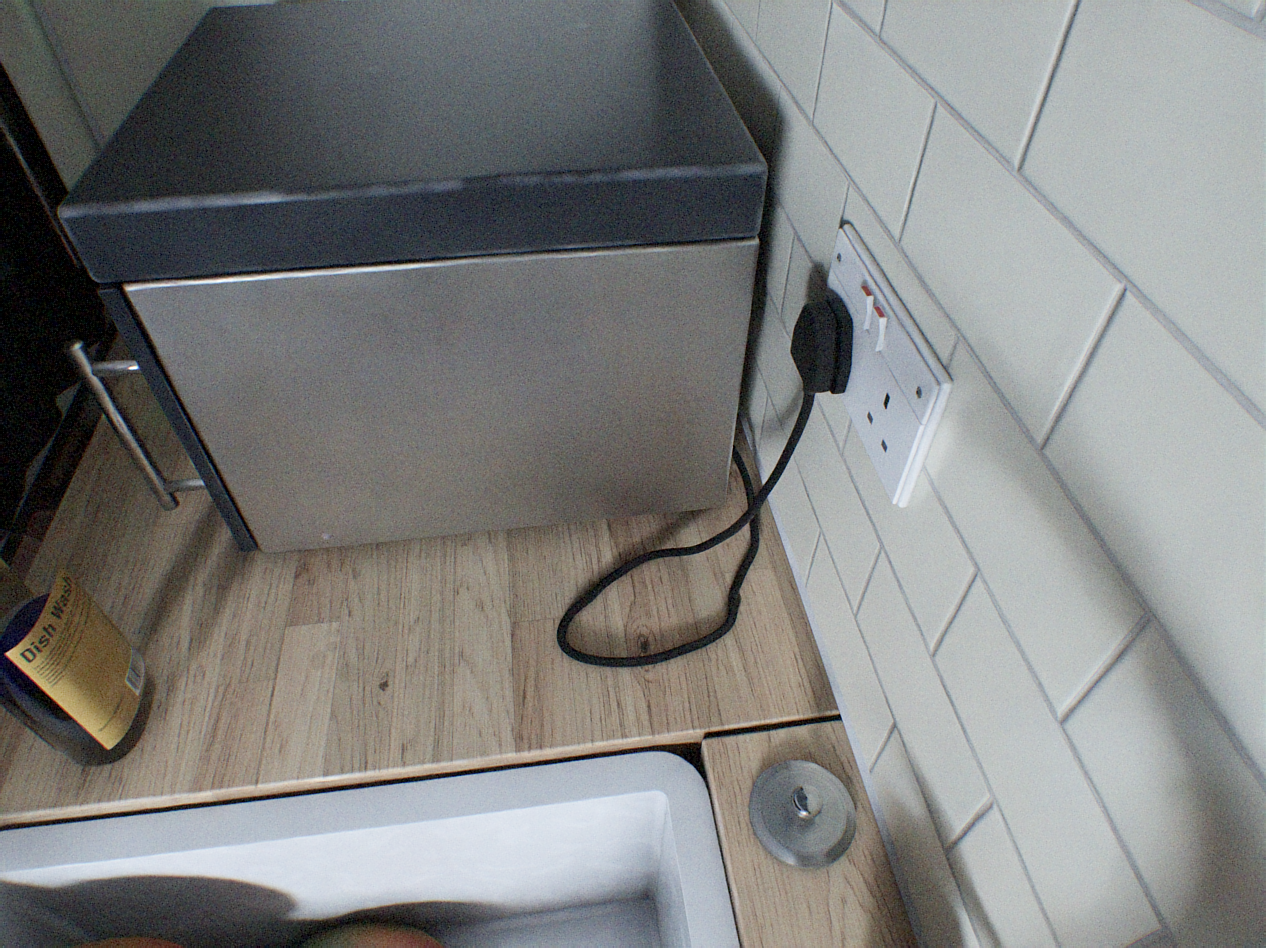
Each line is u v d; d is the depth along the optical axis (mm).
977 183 324
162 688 556
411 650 581
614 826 556
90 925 558
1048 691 309
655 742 542
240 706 548
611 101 505
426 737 534
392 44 577
